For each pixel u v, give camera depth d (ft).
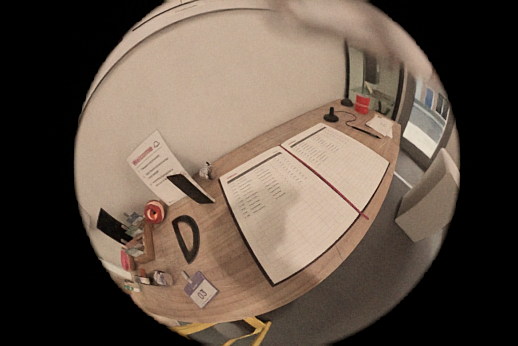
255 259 0.553
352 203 0.646
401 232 1.667
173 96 0.711
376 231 2.233
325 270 0.424
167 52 0.408
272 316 1.212
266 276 0.466
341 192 0.725
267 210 0.748
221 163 1.249
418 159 2.784
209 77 0.807
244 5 0.333
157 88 0.566
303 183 0.834
